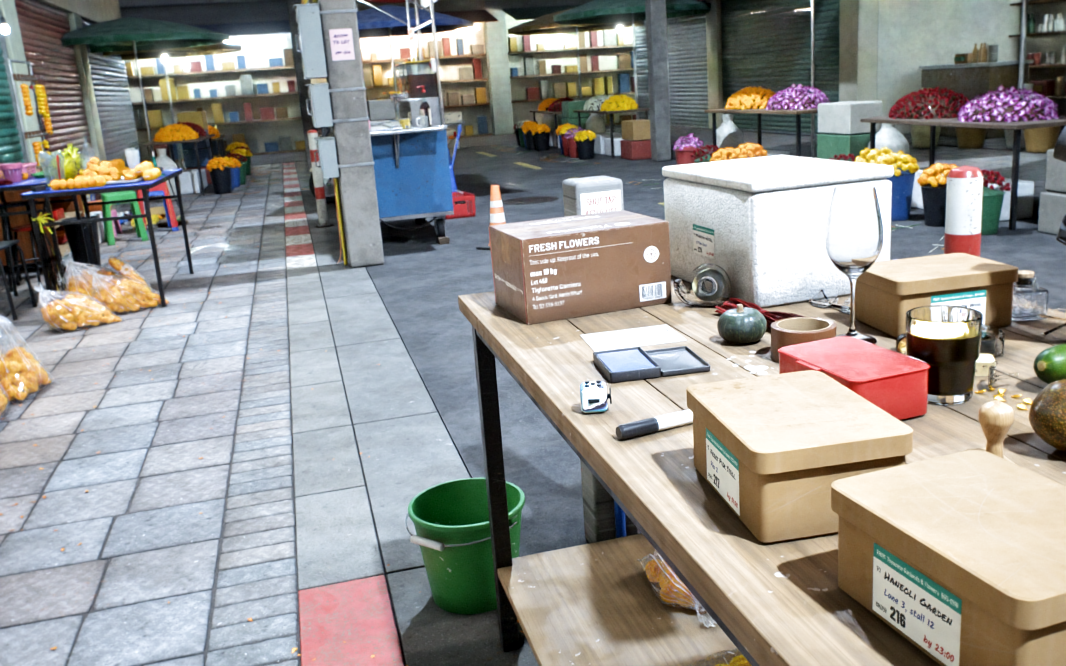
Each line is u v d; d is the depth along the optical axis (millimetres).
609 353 1415
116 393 4209
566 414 1214
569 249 1667
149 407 3985
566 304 1687
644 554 2058
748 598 766
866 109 8456
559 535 2608
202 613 2343
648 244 1717
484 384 1943
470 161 15501
